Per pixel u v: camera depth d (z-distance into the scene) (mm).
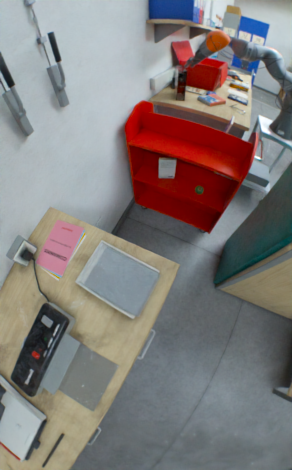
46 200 707
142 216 1697
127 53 610
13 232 591
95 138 817
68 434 361
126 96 842
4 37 159
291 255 542
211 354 1192
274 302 1049
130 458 807
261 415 888
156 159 1274
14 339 505
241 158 907
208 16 980
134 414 1015
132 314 540
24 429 320
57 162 666
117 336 517
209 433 887
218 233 1596
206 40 536
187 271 1473
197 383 1104
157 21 495
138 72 790
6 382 420
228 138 838
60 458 302
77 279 572
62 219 694
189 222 1524
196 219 1533
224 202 1195
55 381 423
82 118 658
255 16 1442
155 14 465
